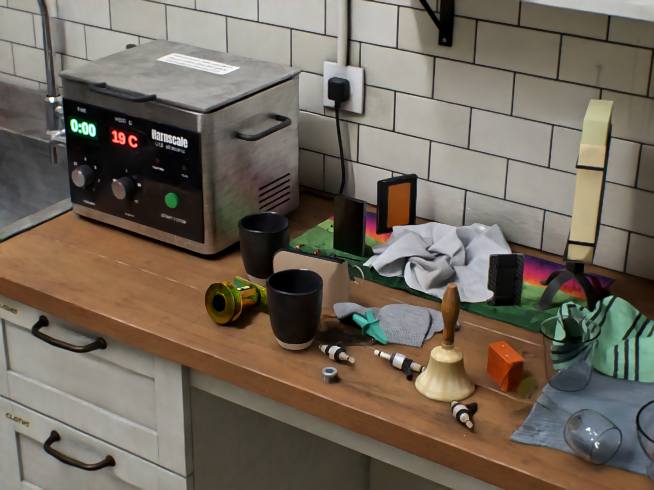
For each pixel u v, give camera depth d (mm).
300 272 1791
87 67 2105
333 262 1855
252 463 2086
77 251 2070
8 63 2691
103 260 2040
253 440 2069
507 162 2065
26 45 2643
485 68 2021
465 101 2065
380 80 2148
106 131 2054
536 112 1996
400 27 2086
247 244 1922
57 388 2053
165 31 2395
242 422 2025
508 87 2009
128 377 1935
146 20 2413
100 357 1958
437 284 1957
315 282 1780
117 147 2053
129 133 2024
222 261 2041
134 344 1853
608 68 1899
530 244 2092
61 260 2038
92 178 2106
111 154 2067
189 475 1941
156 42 2250
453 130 2098
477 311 1887
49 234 2131
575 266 1887
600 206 1824
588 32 1896
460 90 2063
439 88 2085
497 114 2039
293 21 2210
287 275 1790
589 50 1906
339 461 2359
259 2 2239
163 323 1846
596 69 1910
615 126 1926
